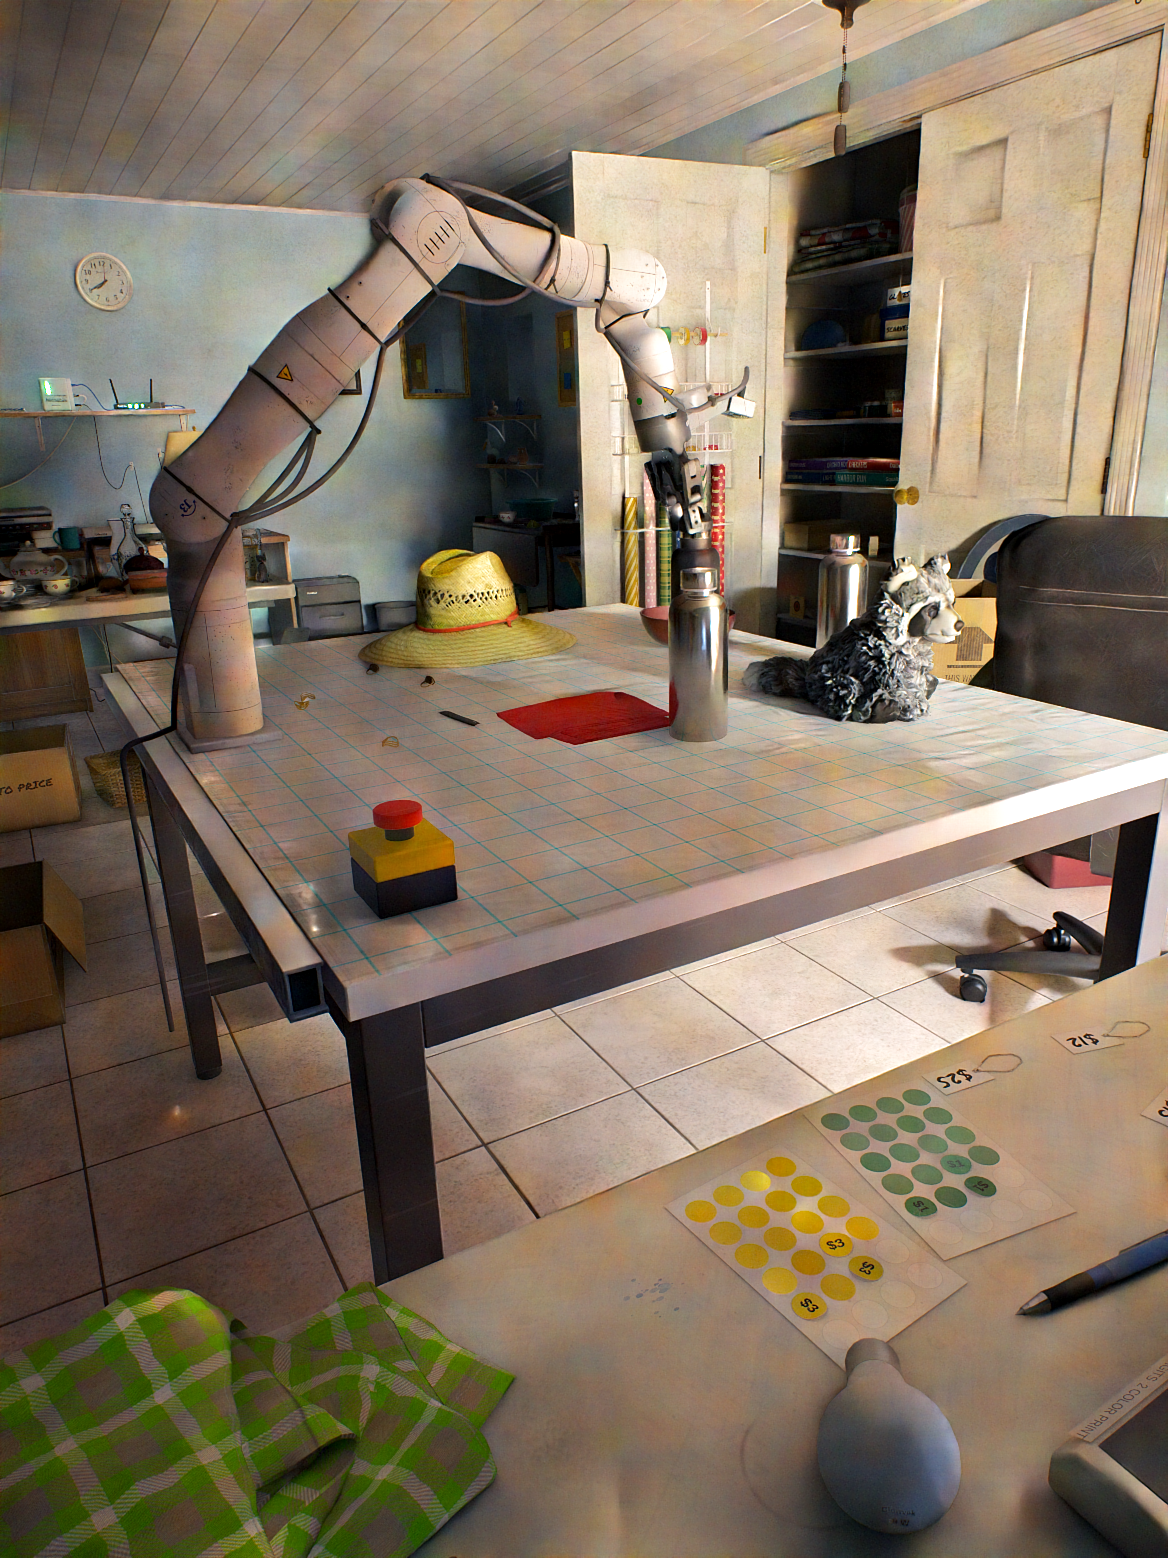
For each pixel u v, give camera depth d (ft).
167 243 16.546
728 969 7.909
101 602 10.341
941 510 10.882
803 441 15.127
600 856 3.102
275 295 17.516
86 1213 5.606
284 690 5.260
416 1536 1.435
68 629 15.547
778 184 12.434
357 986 2.436
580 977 2.804
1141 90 8.366
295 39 9.936
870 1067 6.658
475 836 3.285
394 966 2.498
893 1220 2.048
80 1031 7.345
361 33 9.838
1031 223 9.407
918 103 10.166
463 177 15.520
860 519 15.495
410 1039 2.586
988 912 8.687
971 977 7.347
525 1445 1.617
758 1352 1.767
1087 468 9.369
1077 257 9.126
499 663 5.720
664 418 4.701
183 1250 5.329
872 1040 6.948
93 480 16.914
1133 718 5.672
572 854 3.123
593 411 12.053
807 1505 1.515
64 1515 1.348
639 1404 1.679
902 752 3.981
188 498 3.963
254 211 17.031
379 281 3.860
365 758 4.112
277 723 4.656
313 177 15.245
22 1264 5.270
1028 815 3.551
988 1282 1.895
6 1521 1.340
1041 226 9.328
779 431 13.388
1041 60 9.008
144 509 17.317
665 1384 1.713
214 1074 6.758
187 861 6.301
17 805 11.120
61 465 16.636
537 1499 1.535
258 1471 1.448
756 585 13.864
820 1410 1.660
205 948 8.487
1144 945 4.222
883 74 10.508
